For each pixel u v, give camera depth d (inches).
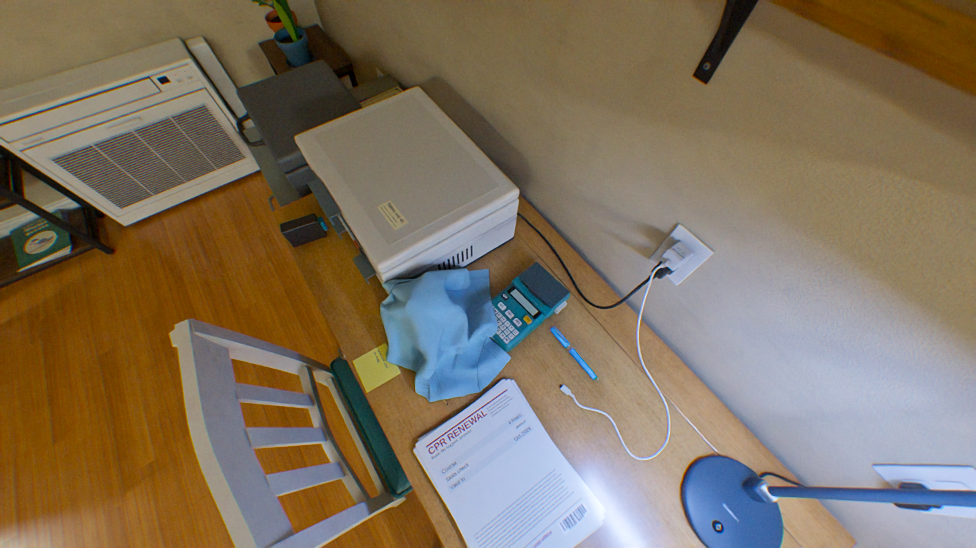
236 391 24.54
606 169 25.58
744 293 21.30
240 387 25.20
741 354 23.92
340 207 26.82
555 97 26.18
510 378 27.84
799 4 6.50
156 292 64.15
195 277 65.61
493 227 29.74
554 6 22.15
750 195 18.07
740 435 25.89
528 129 30.99
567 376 27.91
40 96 52.30
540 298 29.46
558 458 24.78
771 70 14.77
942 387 15.48
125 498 49.13
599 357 28.63
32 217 66.70
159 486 49.80
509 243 33.88
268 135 36.16
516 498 23.66
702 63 16.66
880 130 13.03
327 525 22.57
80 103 53.50
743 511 23.13
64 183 59.55
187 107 61.38
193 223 71.49
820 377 19.99
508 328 28.22
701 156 19.17
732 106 16.67
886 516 21.06
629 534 23.09
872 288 15.74
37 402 55.16
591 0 19.88
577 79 23.58
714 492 23.63
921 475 17.94
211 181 73.17
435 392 26.91
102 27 54.53
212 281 65.21
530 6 23.76
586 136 25.57
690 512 23.16
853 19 6.05
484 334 28.54
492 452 24.96
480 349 28.84
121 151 60.46
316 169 28.66
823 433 21.73
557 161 29.88
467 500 23.60
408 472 24.77
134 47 58.09
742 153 17.36
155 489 49.63
